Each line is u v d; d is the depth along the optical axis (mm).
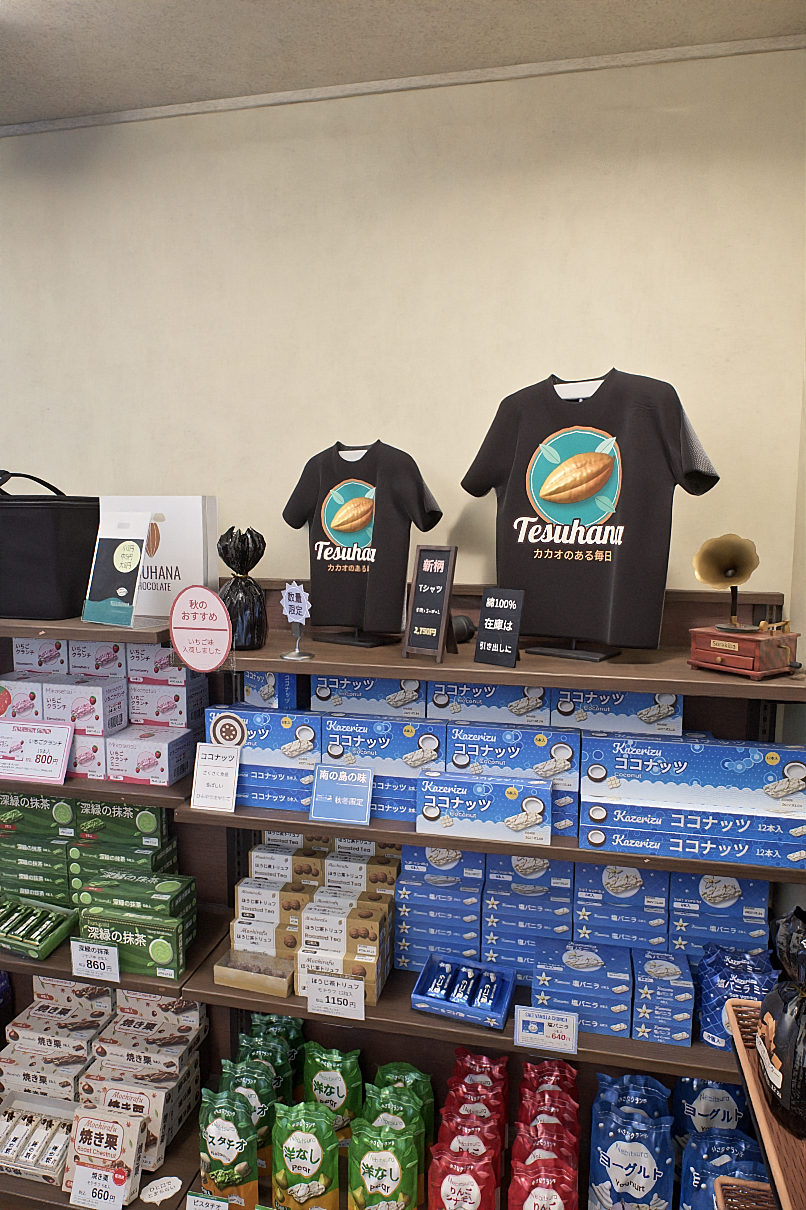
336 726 1471
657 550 1375
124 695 1726
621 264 1576
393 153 1653
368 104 1654
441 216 1644
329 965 1514
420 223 1655
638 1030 1410
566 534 1483
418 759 1442
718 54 1490
